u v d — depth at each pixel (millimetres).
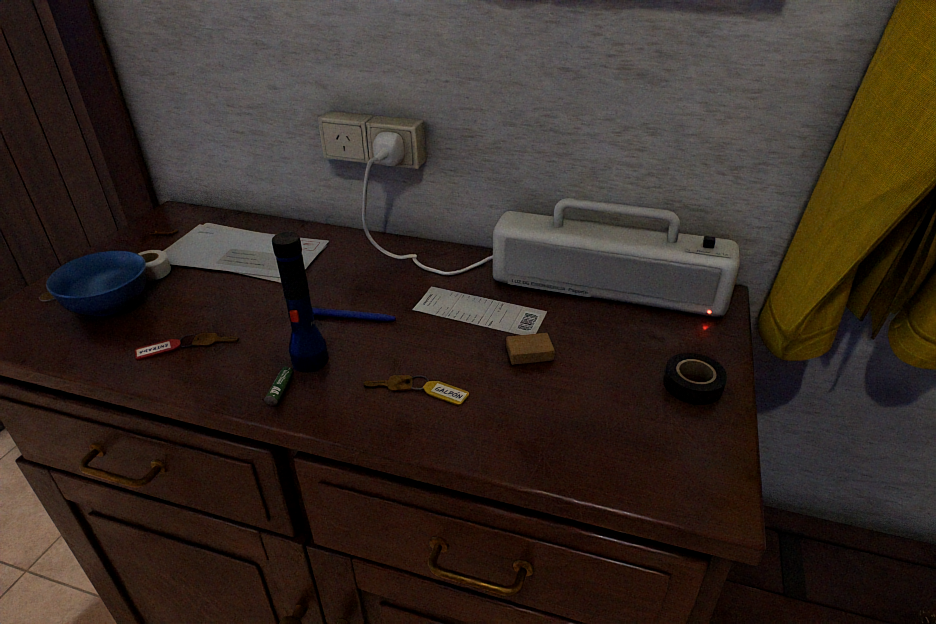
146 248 935
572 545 595
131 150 1020
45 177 1741
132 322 782
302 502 733
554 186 849
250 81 902
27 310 806
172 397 671
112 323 781
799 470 989
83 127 1821
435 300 815
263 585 848
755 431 624
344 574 756
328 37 830
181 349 738
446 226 937
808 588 904
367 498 649
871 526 1007
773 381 914
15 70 1612
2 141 1615
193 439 695
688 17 691
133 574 960
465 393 667
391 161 836
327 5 806
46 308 809
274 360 720
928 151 528
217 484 726
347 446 614
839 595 895
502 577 654
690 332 756
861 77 673
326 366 710
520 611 683
